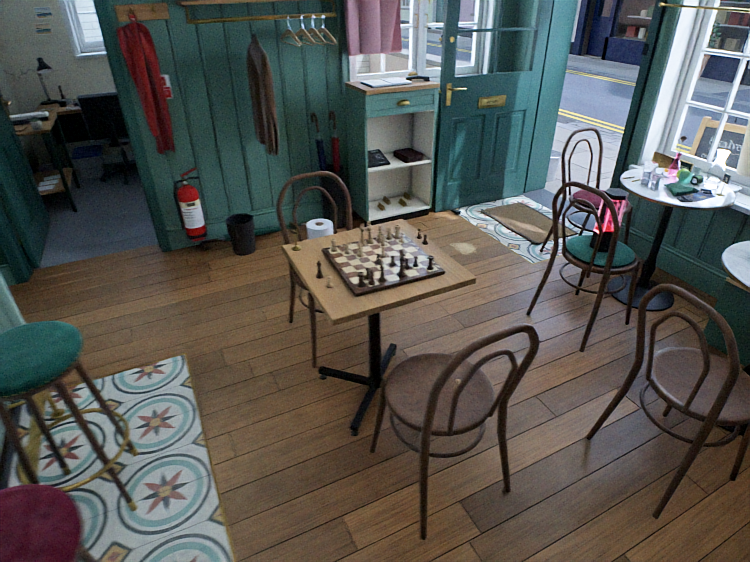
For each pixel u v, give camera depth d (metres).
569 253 2.566
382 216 3.823
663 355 1.865
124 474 1.941
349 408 2.248
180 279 3.228
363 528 1.749
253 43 2.911
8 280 3.158
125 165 4.886
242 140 3.437
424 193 4.009
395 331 2.736
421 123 3.772
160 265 3.390
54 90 4.785
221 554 1.665
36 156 4.989
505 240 3.671
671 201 2.447
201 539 1.712
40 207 3.814
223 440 2.091
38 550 0.926
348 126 3.639
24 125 3.944
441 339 2.673
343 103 3.639
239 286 3.150
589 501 1.826
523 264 3.362
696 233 3.022
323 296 1.727
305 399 2.297
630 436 2.087
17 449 1.510
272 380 2.407
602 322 2.790
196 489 1.886
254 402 2.282
